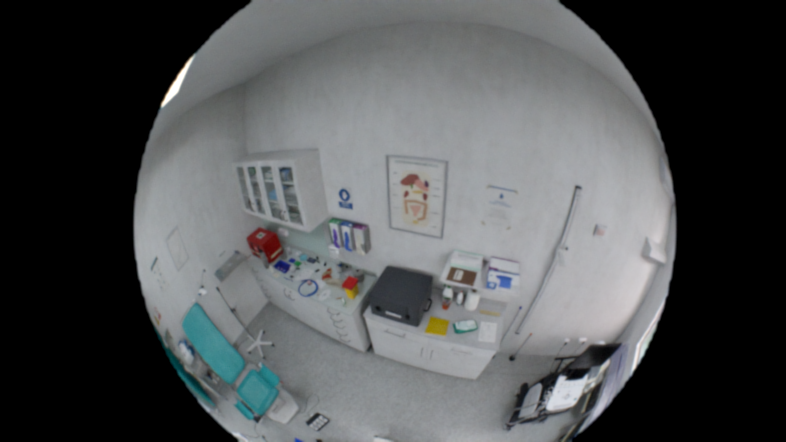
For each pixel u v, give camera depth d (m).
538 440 0.792
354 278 2.099
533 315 1.902
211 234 1.929
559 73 0.858
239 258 2.275
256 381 1.370
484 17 0.723
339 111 1.612
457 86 1.234
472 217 1.671
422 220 1.839
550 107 1.045
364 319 2.247
